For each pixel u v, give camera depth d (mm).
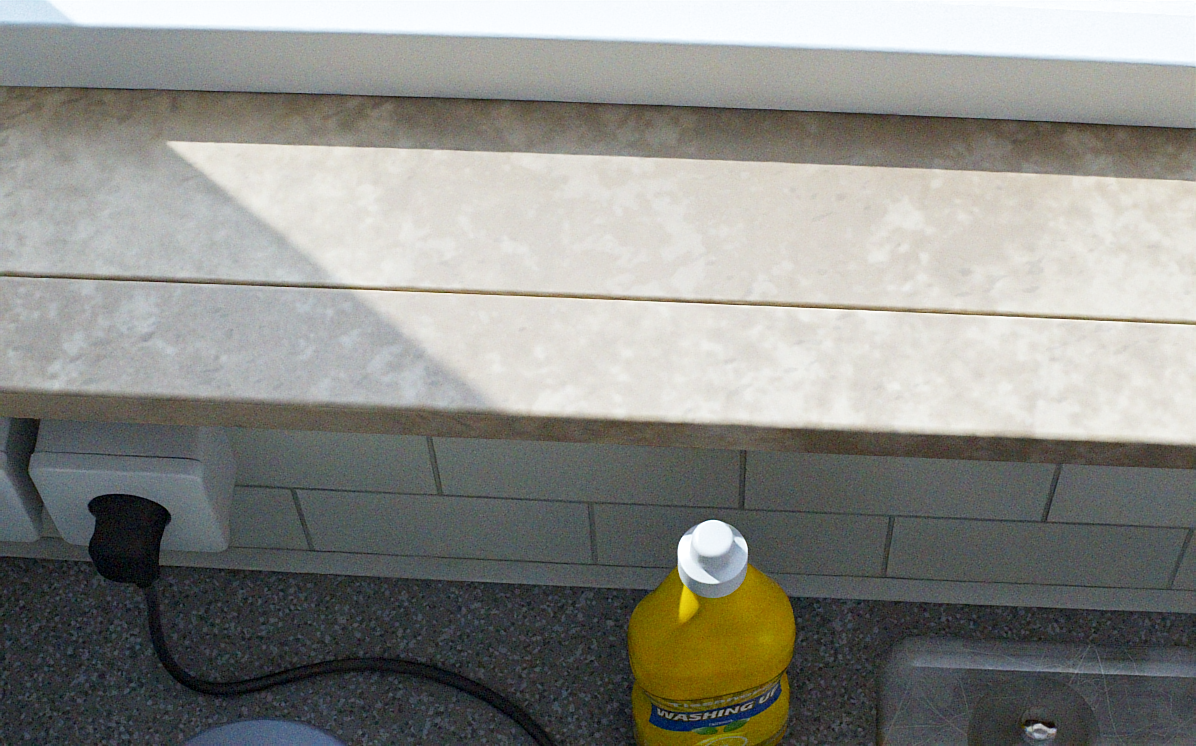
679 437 1069
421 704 1280
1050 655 1277
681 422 1058
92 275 1101
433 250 1101
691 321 1080
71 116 1142
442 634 1298
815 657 1286
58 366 1079
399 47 1105
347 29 1098
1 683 1292
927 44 1084
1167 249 1089
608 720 1273
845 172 1113
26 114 1143
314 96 1142
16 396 1077
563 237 1102
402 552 1316
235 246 1105
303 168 1124
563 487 1235
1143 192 1104
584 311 1084
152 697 1286
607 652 1291
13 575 1322
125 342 1084
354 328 1083
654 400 1062
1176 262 1086
